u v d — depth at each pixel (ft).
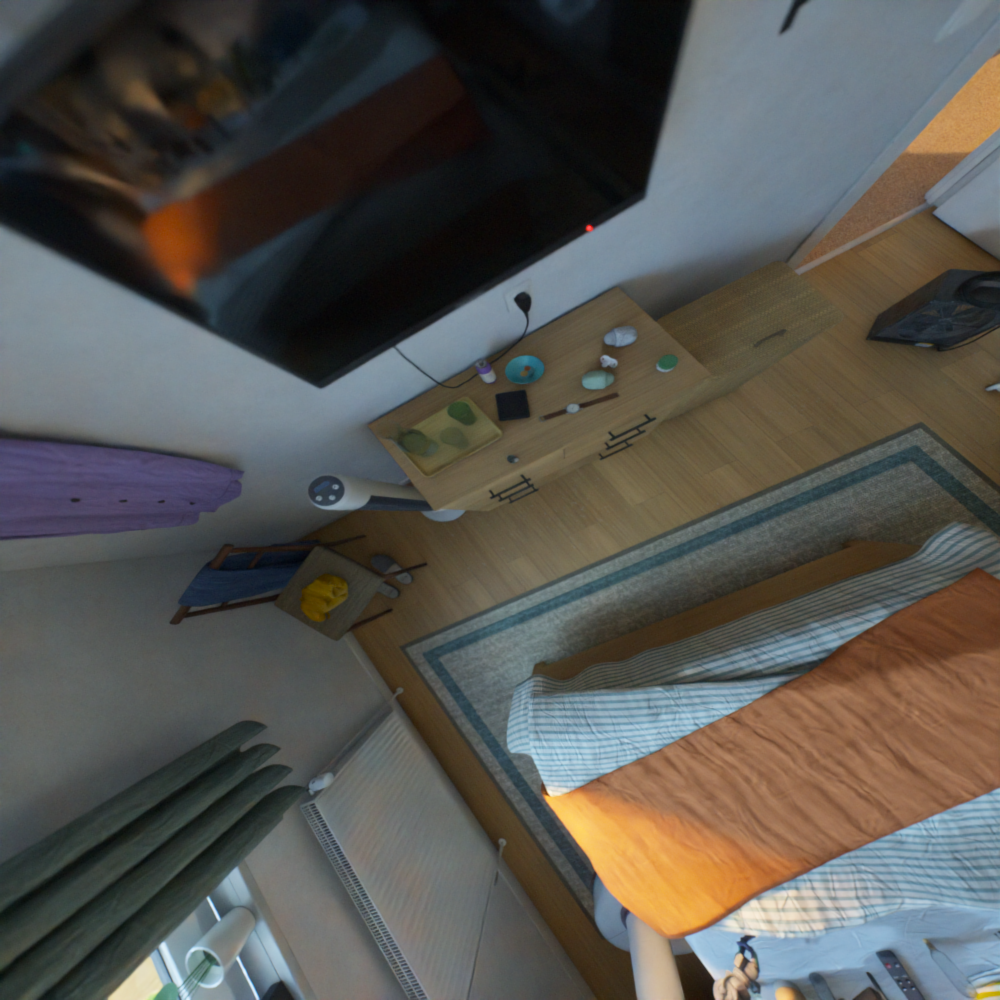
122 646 3.617
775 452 5.139
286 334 1.663
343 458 4.207
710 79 1.806
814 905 2.975
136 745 3.201
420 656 5.998
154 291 1.245
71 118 0.823
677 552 5.294
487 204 1.482
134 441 2.456
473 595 5.904
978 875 2.760
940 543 3.500
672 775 3.265
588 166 1.518
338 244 1.369
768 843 3.079
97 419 2.147
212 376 2.217
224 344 2.038
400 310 1.831
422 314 1.928
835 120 2.463
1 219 0.927
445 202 1.396
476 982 4.046
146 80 0.819
